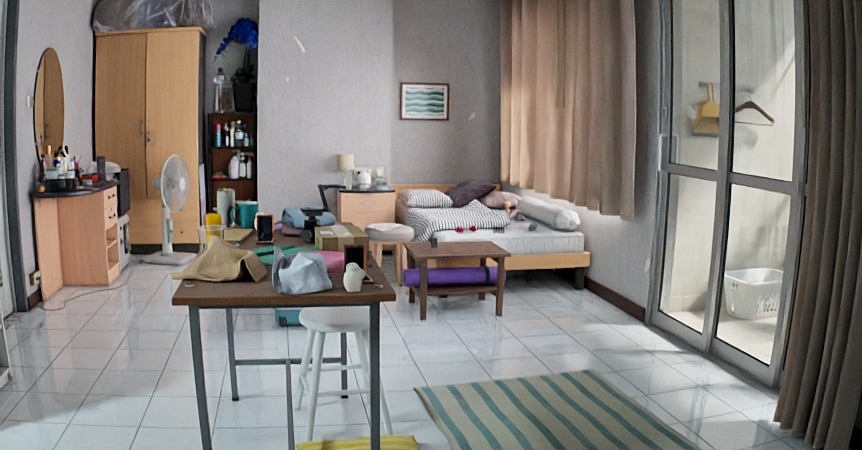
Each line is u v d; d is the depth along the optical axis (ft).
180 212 17.654
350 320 7.670
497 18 20.215
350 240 6.512
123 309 12.499
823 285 6.716
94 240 13.944
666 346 10.888
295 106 18.457
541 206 15.841
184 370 9.603
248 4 18.759
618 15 12.202
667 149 11.560
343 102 18.693
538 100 16.063
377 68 18.725
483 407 8.643
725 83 9.694
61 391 8.370
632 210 12.040
